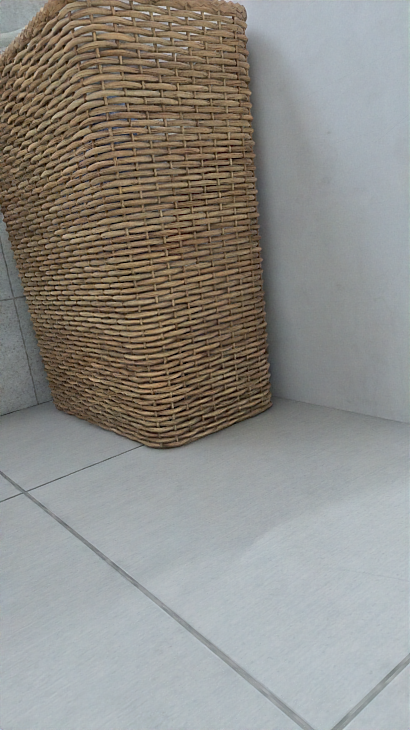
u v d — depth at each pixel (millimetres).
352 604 377
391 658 328
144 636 376
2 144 804
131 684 338
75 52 582
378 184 624
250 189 719
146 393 685
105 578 448
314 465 595
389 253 635
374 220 640
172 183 640
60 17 583
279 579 414
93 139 606
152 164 621
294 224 737
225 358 725
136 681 339
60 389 915
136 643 371
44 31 614
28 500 616
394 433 649
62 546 507
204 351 708
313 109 668
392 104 589
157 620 390
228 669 337
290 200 732
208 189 675
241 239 715
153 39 601
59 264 775
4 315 964
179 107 632
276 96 708
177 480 608
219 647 356
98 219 647
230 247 706
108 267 656
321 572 415
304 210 718
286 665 334
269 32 692
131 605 410
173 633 375
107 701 328
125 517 543
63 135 651
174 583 428
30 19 946
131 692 332
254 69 725
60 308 817
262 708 308
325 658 335
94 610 411
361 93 614
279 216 755
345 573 410
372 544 440
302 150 696
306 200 711
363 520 476
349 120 633
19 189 811
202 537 486
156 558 465
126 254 632
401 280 631
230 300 720
